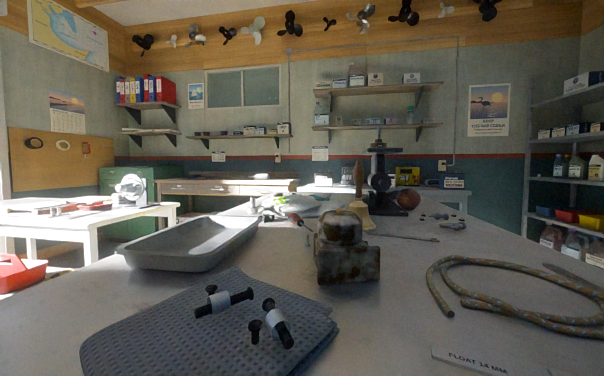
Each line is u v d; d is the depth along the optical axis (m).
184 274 0.317
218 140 3.126
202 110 3.146
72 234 1.097
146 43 3.145
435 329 0.211
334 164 2.850
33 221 1.107
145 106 3.113
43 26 2.421
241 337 0.186
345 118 2.795
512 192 2.506
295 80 2.884
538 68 2.400
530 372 0.168
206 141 3.103
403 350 0.187
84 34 2.801
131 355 0.167
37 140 2.319
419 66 2.611
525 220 2.427
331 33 2.772
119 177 2.835
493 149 2.518
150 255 0.312
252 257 0.375
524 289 0.279
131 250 0.326
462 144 2.572
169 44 3.163
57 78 2.545
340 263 0.289
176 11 2.985
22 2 2.264
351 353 0.185
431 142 2.630
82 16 2.780
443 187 2.087
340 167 2.838
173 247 0.409
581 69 2.310
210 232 0.499
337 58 2.774
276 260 0.363
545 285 0.288
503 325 0.216
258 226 0.562
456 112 2.566
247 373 0.154
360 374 0.166
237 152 3.083
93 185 2.920
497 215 2.545
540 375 0.165
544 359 0.179
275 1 2.803
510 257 0.374
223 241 0.441
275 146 2.980
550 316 0.219
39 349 0.189
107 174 2.823
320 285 0.288
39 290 0.277
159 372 0.154
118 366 0.158
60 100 2.571
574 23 2.323
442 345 0.193
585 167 1.934
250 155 3.051
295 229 0.536
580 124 1.929
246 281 0.273
